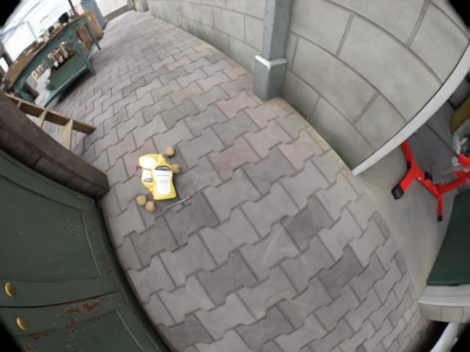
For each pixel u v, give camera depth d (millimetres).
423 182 629
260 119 826
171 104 898
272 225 635
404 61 226
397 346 266
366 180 681
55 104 1163
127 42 1503
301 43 525
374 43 278
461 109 606
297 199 667
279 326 472
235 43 897
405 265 492
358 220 614
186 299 529
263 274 563
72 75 1054
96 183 607
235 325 487
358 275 522
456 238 341
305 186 687
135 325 365
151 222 648
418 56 172
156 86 983
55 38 527
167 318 492
